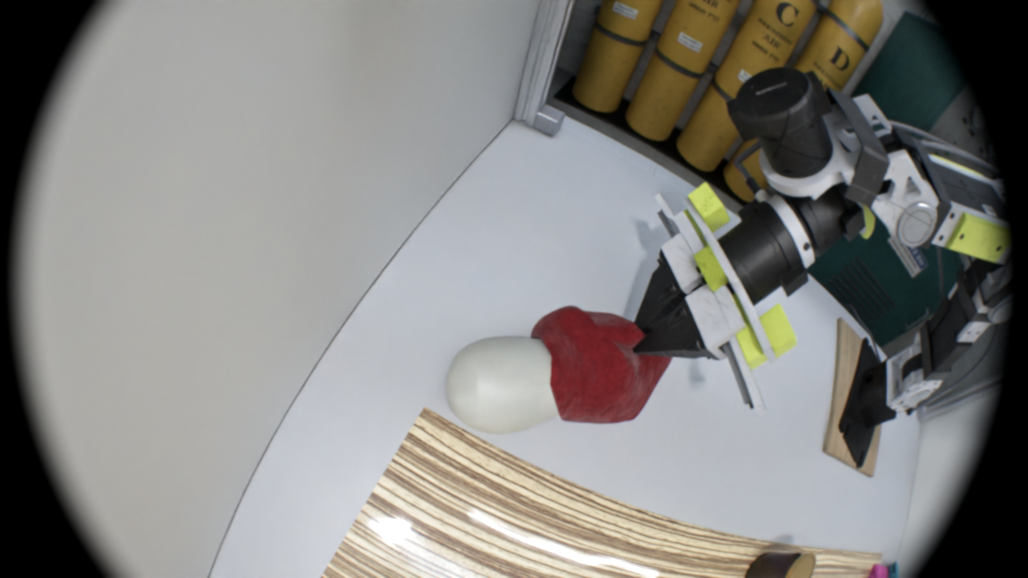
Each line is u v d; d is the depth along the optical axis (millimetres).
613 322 303
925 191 97
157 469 117
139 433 102
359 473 279
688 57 1185
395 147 268
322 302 280
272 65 118
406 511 271
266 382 239
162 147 82
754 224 221
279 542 226
